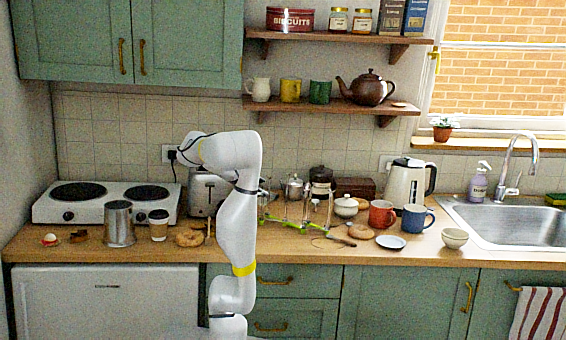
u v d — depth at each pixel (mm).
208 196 2009
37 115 2046
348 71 2229
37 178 2066
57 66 1848
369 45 2196
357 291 1932
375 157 2367
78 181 2161
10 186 1822
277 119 2275
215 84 1902
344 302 1946
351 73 2233
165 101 2217
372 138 2334
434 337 2034
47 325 1845
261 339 1667
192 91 2218
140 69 1867
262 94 2081
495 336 2047
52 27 1811
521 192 2474
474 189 2339
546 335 1956
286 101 2109
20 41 1813
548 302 1911
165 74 1879
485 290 1962
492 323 2025
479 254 1905
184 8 1812
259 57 2185
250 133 1205
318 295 1928
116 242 1809
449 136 2367
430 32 2293
